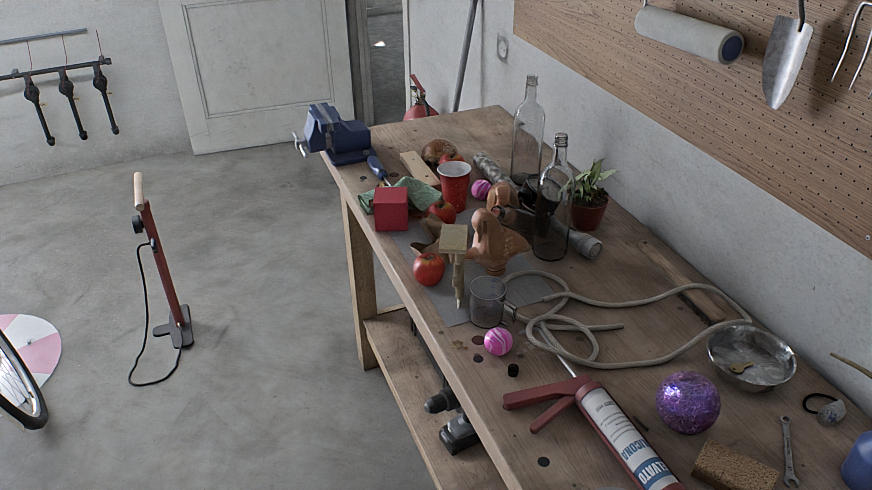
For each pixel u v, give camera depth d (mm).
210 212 3306
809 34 940
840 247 1047
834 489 945
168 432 2172
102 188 3526
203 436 2159
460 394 1144
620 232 1507
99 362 2443
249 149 3875
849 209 991
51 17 3235
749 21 1090
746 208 1225
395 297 2739
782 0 1018
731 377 1088
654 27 1209
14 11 3157
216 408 2258
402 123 2005
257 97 3740
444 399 1685
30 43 3261
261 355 2469
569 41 1621
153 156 3822
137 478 2024
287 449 2115
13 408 1874
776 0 1028
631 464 951
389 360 2097
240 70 3627
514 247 1336
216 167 3698
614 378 1139
